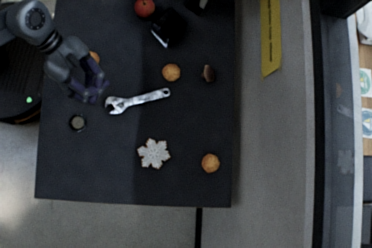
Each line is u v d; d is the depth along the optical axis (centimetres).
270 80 98.7
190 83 113.5
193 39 115.8
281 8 92.6
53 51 73.9
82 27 110.0
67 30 109.1
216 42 117.0
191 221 182.6
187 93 112.9
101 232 174.0
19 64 152.9
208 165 109.3
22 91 151.5
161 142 108.5
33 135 174.7
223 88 115.2
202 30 116.8
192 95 113.1
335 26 76.0
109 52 110.4
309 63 78.4
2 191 167.9
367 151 117.2
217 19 118.3
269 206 93.0
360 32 122.7
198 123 112.2
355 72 78.4
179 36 115.1
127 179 106.1
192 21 116.6
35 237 167.7
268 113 98.8
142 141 108.4
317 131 74.9
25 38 70.2
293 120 82.8
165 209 181.2
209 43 116.6
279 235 84.9
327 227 69.0
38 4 67.1
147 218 179.0
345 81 74.4
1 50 152.2
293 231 77.7
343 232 69.5
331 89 73.5
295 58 83.3
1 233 164.7
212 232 151.1
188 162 109.9
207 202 109.2
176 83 112.7
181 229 181.2
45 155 102.8
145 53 112.4
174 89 112.4
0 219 165.7
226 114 114.2
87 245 171.8
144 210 179.3
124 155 106.9
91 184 104.0
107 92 108.6
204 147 111.4
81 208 174.0
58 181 102.4
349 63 75.3
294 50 84.0
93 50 109.6
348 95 74.1
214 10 118.6
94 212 174.9
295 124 81.6
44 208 170.7
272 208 90.9
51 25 70.8
